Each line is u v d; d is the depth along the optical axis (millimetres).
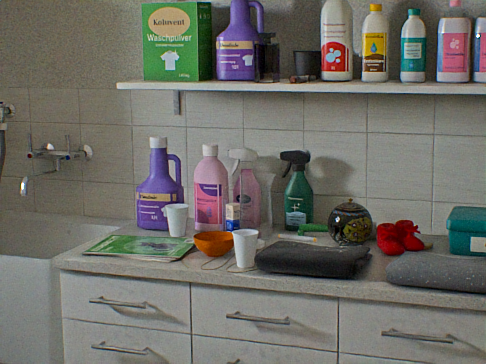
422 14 2586
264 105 2802
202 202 2720
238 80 2657
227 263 2380
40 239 3045
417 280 2115
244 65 2638
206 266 2353
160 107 2935
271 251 2281
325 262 2212
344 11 2517
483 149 2580
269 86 2517
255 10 2768
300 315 2242
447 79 2436
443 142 2618
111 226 2938
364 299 2173
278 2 2737
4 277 2587
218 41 2662
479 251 2407
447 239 2610
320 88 2464
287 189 2723
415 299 2104
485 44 2395
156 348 2413
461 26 2399
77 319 2491
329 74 2559
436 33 2581
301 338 2252
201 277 2302
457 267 2107
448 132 2608
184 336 2375
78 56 3024
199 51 2670
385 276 2237
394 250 2428
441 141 2620
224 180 2697
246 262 2324
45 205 3165
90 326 2479
